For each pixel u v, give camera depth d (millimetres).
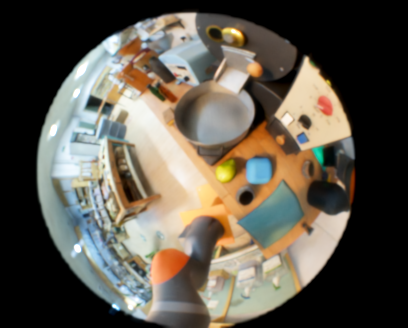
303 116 71
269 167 241
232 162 297
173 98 425
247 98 208
